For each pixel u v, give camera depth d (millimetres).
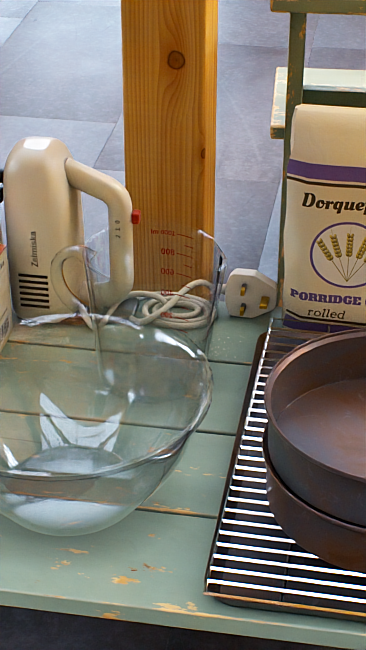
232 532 1035
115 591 1009
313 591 1007
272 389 1044
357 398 1104
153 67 1368
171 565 1033
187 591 1009
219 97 2358
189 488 1114
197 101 1380
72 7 2773
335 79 1793
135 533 1065
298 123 1234
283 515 1025
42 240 1278
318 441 1053
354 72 1815
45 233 1274
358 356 1116
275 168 2108
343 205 1230
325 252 1259
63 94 2368
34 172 1249
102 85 2405
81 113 2295
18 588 1011
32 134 2219
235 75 2448
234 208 1989
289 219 1264
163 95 1383
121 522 1077
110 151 2162
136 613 999
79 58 2520
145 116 1400
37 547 1051
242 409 1184
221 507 1070
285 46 2578
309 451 1042
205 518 1082
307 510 985
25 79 2429
